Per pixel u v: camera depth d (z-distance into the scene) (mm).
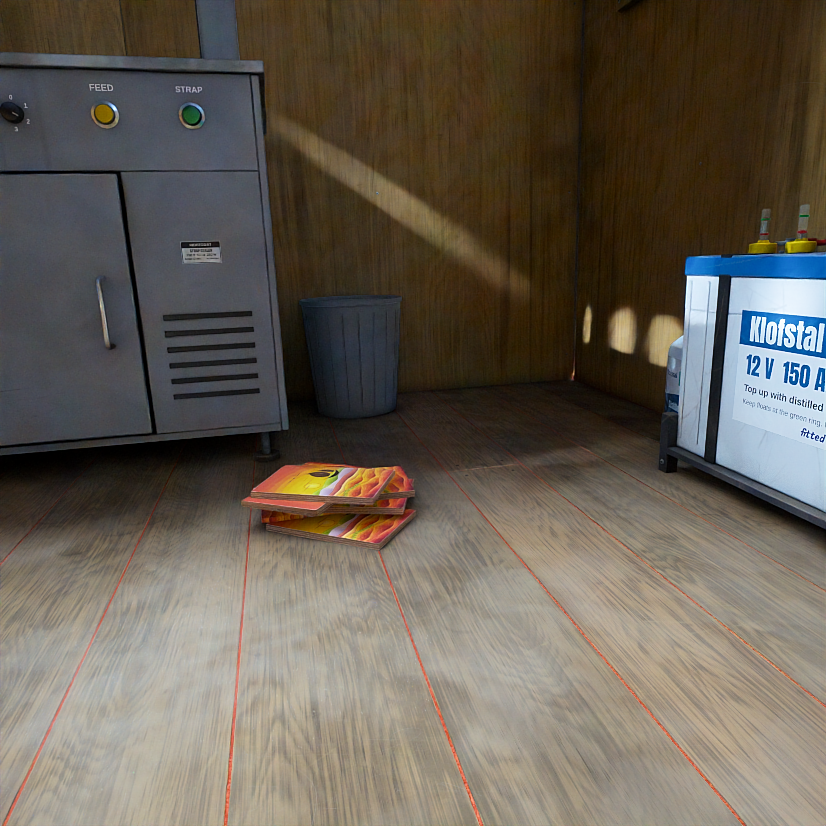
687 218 1390
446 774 489
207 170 1109
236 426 1223
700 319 1031
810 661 607
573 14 1747
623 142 1610
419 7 1654
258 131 1112
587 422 1490
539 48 1747
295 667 624
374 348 1556
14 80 1014
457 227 1811
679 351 1223
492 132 1771
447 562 829
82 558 875
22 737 543
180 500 1080
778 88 1118
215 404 1204
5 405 1111
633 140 1566
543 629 674
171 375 1174
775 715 539
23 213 1049
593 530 910
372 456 1287
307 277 1748
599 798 463
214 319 1168
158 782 490
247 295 1172
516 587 761
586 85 1765
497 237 1844
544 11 1728
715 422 1013
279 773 495
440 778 485
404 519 947
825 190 1042
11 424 1120
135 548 903
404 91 1694
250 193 1133
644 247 1559
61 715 568
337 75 1647
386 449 1331
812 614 685
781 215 1136
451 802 464
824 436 813
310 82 1637
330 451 1330
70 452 1386
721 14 1238
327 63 1635
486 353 1919
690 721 535
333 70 1642
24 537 953
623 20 1564
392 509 943
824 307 797
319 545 891
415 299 1831
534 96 1774
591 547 858
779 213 1140
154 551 889
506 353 1934
